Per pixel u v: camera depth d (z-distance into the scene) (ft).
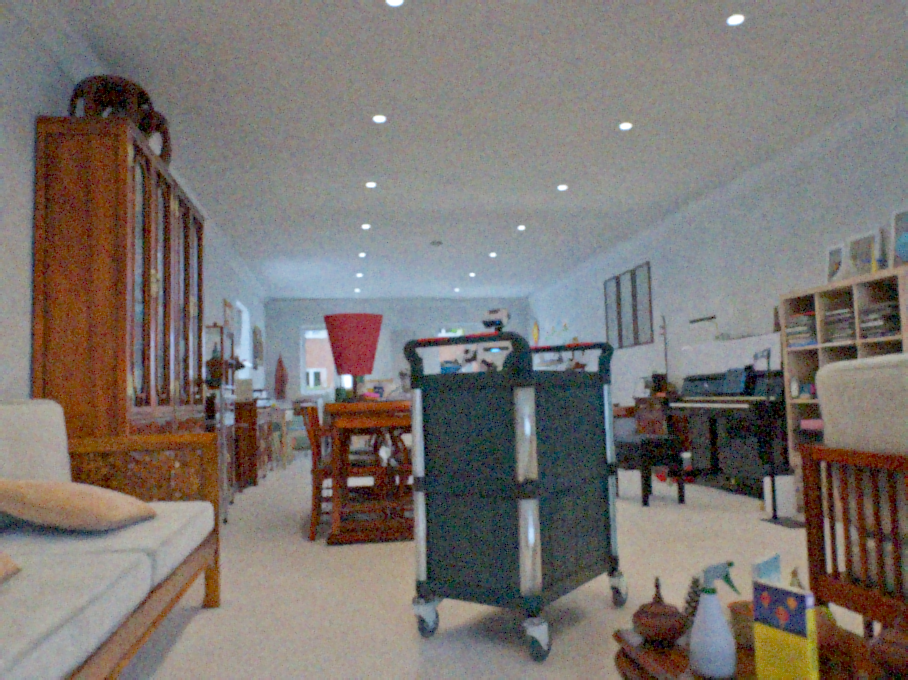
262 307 39.536
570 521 8.177
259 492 21.876
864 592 6.111
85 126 10.278
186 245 14.294
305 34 11.263
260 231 24.250
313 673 7.239
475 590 7.728
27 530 7.388
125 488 9.640
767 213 18.820
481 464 7.748
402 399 14.532
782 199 18.164
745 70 12.993
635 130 15.863
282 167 17.671
